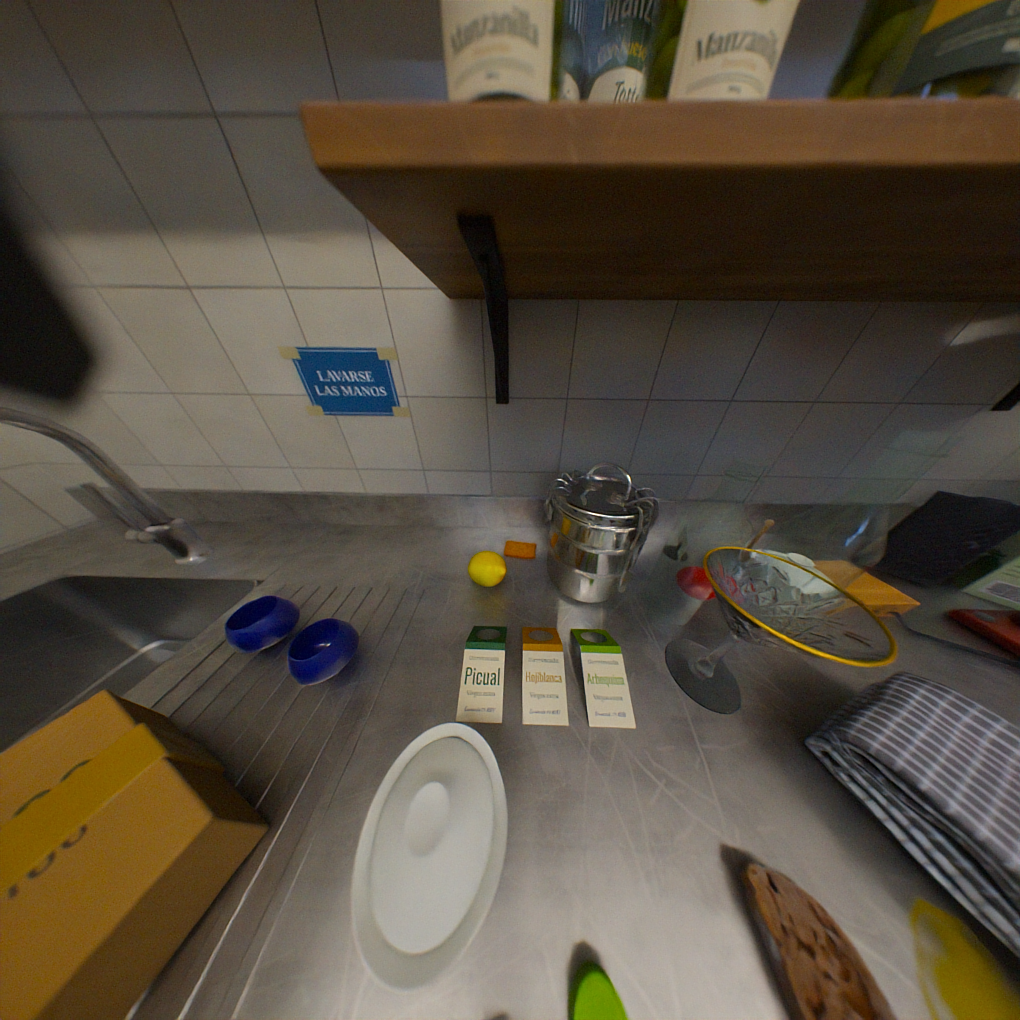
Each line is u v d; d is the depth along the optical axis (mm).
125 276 328
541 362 372
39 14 225
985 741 191
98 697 202
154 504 394
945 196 130
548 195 133
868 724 202
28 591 387
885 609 344
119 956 123
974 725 198
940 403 390
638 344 356
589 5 189
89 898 126
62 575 413
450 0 118
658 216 150
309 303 339
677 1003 137
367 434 444
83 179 281
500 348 358
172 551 421
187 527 429
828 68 230
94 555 454
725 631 333
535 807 198
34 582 396
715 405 400
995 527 343
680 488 490
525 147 112
